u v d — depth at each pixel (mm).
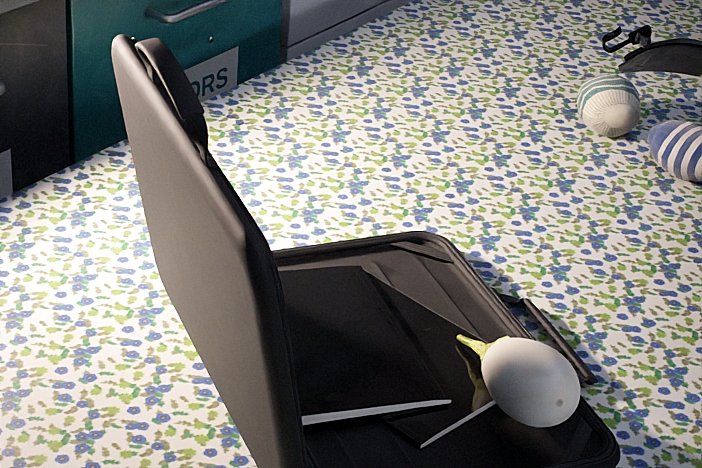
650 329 1331
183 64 1732
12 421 1140
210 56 1771
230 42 1794
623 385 1254
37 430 1133
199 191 974
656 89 1777
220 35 1771
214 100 1643
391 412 1165
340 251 1368
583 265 1415
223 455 1129
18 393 1170
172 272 1212
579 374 1262
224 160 1527
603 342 1306
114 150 1524
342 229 1431
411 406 1163
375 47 1806
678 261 1437
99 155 1512
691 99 1762
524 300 1328
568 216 1493
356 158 1557
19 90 1515
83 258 1345
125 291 1306
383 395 1164
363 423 1161
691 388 1259
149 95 1063
